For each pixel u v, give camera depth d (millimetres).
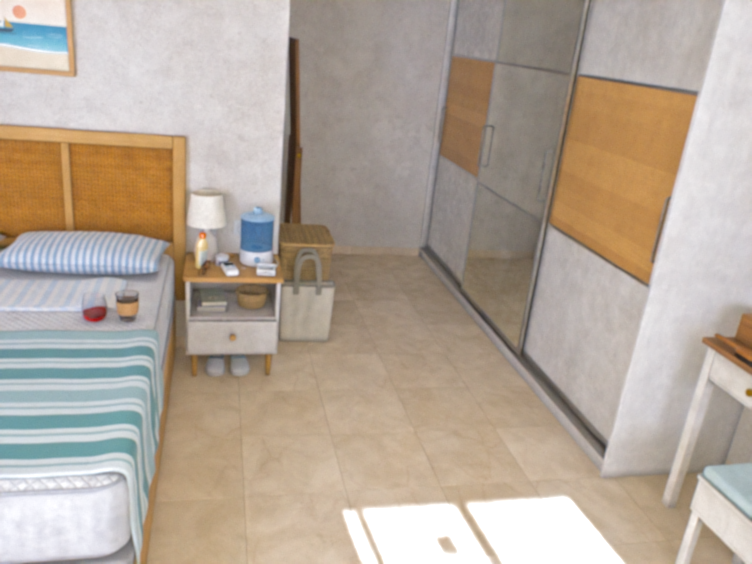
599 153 3084
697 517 2322
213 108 3269
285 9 3174
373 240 5527
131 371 2211
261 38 3199
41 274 2945
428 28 5003
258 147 3381
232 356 3613
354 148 5215
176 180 3307
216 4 3105
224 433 2964
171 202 3357
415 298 4730
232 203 3457
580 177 3243
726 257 2636
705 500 2278
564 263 3380
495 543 2476
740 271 2675
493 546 2460
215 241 3366
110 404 2025
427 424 3196
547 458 3027
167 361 2987
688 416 2655
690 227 2550
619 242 2920
